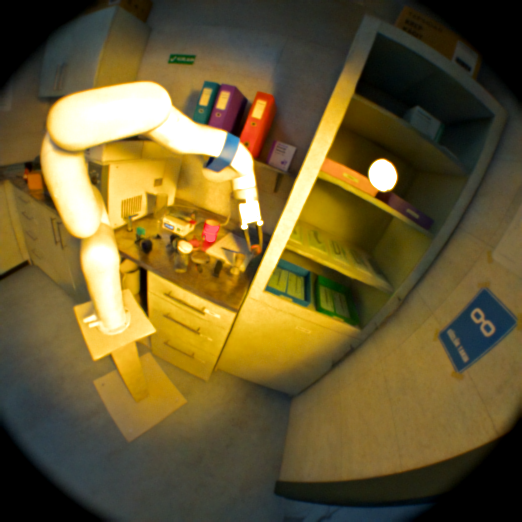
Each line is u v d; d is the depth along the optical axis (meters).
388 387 0.541
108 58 0.597
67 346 0.918
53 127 0.147
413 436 0.331
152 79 0.852
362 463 0.414
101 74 0.631
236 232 1.201
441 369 0.378
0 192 0.714
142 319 0.569
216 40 0.697
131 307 0.587
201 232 1.053
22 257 1.077
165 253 0.793
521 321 0.204
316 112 0.816
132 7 0.486
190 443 0.798
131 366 0.648
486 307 0.315
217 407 1.048
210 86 0.662
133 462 0.589
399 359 0.565
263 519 0.506
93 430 0.624
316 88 0.754
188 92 0.874
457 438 0.216
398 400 0.465
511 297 0.249
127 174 0.701
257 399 1.180
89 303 0.519
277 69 0.742
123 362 0.594
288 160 0.821
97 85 0.656
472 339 0.323
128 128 0.221
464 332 0.358
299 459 0.718
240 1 0.551
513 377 0.173
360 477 0.376
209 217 1.198
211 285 0.735
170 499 0.496
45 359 0.763
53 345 0.863
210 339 0.860
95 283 0.379
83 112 0.162
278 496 0.635
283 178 1.016
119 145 0.581
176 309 0.817
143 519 0.359
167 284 0.757
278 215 1.119
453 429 0.241
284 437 0.979
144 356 1.141
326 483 0.454
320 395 0.935
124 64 0.710
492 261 0.332
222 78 0.811
